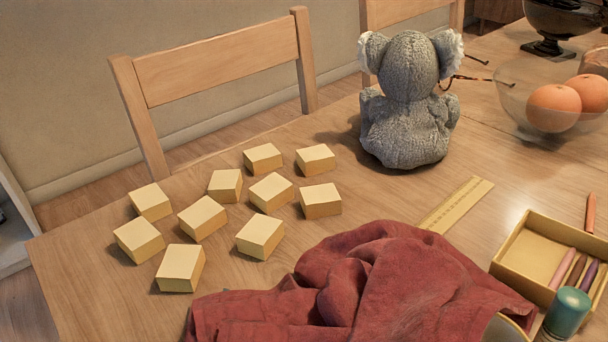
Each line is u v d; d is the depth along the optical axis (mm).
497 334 341
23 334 1304
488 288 443
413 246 397
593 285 453
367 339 351
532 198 575
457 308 328
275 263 506
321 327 375
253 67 830
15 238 1542
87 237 559
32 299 1411
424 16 2987
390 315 364
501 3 2907
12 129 1641
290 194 593
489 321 340
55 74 1652
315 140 723
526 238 513
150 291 482
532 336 413
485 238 520
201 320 387
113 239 553
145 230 528
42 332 1307
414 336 314
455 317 321
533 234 517
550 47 944
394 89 600
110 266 516
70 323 453
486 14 3025
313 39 2421
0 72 1534
